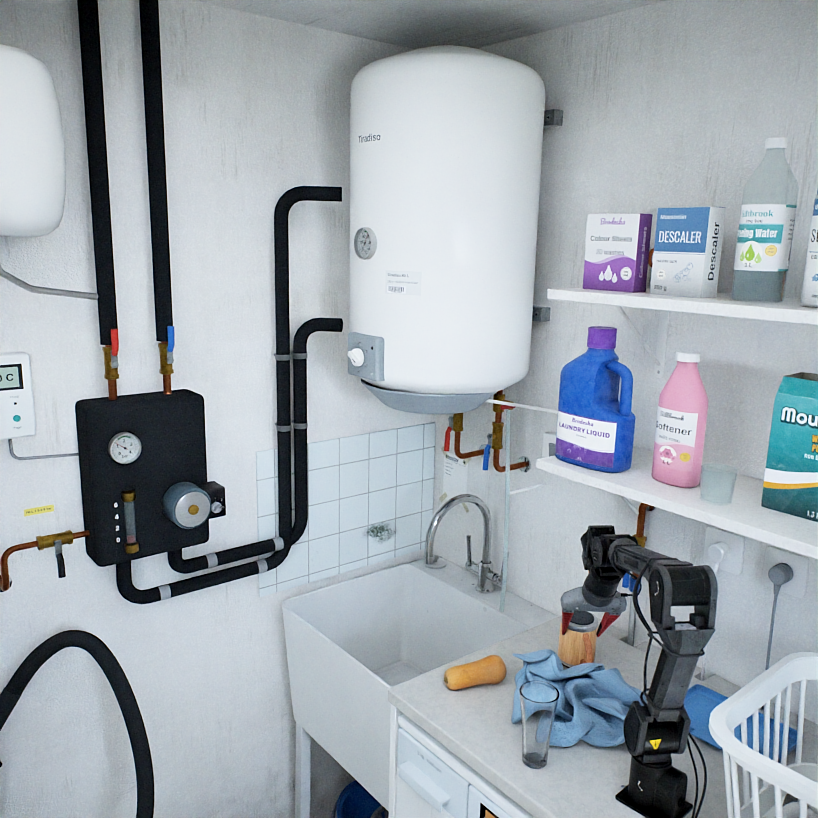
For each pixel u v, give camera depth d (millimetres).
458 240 1602
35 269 1554
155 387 1756
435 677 1628
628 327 1735
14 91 1241
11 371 1518
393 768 1621
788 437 1316
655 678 1194
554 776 1335
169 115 1661
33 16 1469
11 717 1695
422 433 2283
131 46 1587
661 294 1449
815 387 1275
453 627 2164
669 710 1192
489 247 1623
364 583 2211
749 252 1297
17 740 1713
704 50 1517
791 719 1513
